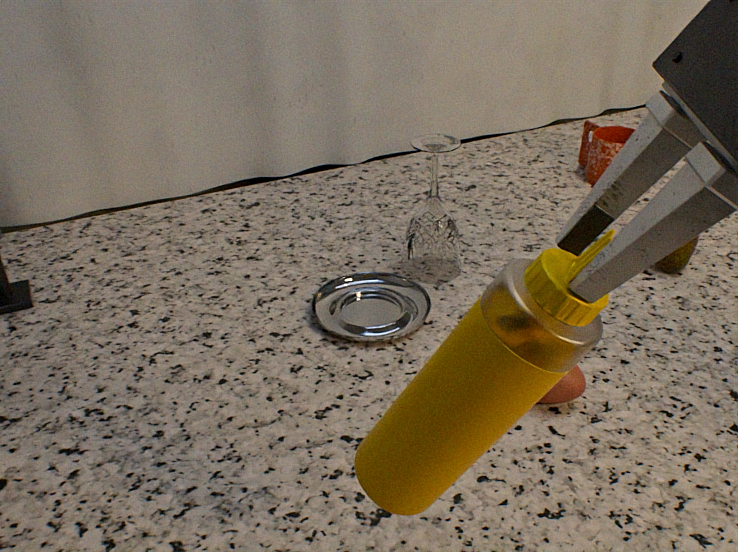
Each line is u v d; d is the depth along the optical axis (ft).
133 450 2.365
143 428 2.452
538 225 3.648
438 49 4.303
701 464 2.269
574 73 4.801
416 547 2.026
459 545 2.029
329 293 3.125
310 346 2.826
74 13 3.369
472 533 2.063
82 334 2.921
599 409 2.492
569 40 4.676
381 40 4.103
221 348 2.825
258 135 4.082
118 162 3.793
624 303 3.040
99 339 2.890
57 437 2.422
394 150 4.486
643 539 2.035
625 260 1.198
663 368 2.673
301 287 3.193
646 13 4.790
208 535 2.073
